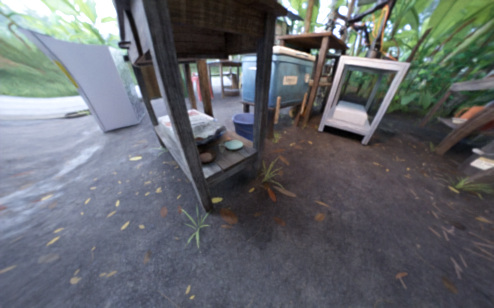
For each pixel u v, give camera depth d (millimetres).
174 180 735
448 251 432
